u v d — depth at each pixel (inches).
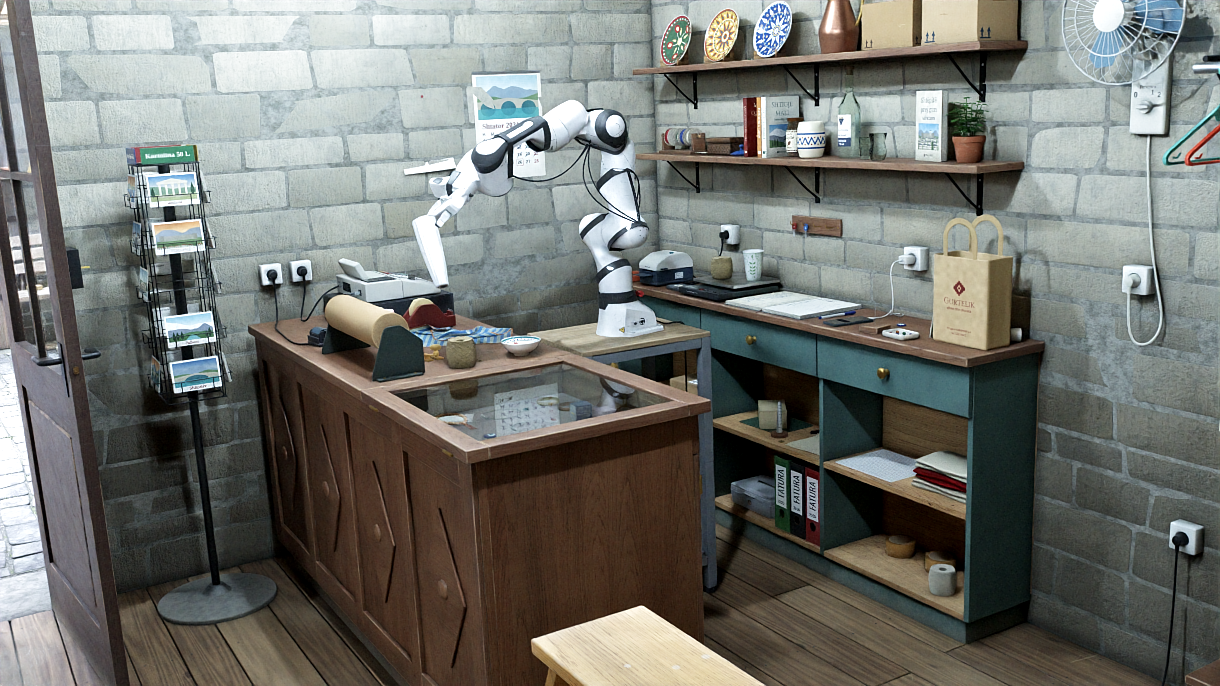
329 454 138.55
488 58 177.13
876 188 151.89
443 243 178.18
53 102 147.33
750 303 161.27
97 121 150.35
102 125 150.69
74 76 148.11
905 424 153.57
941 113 134.72
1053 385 132.32
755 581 156.11
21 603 160.11
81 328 153.31
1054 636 137.03
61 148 148.68
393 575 124.33
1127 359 123.53
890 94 147.39
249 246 162.94
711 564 152.22
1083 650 133.39
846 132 149.14
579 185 188.96
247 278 163.52
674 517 111.79
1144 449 123.34
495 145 132.05
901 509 156.66
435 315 150.73
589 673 56.84
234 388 165.12
